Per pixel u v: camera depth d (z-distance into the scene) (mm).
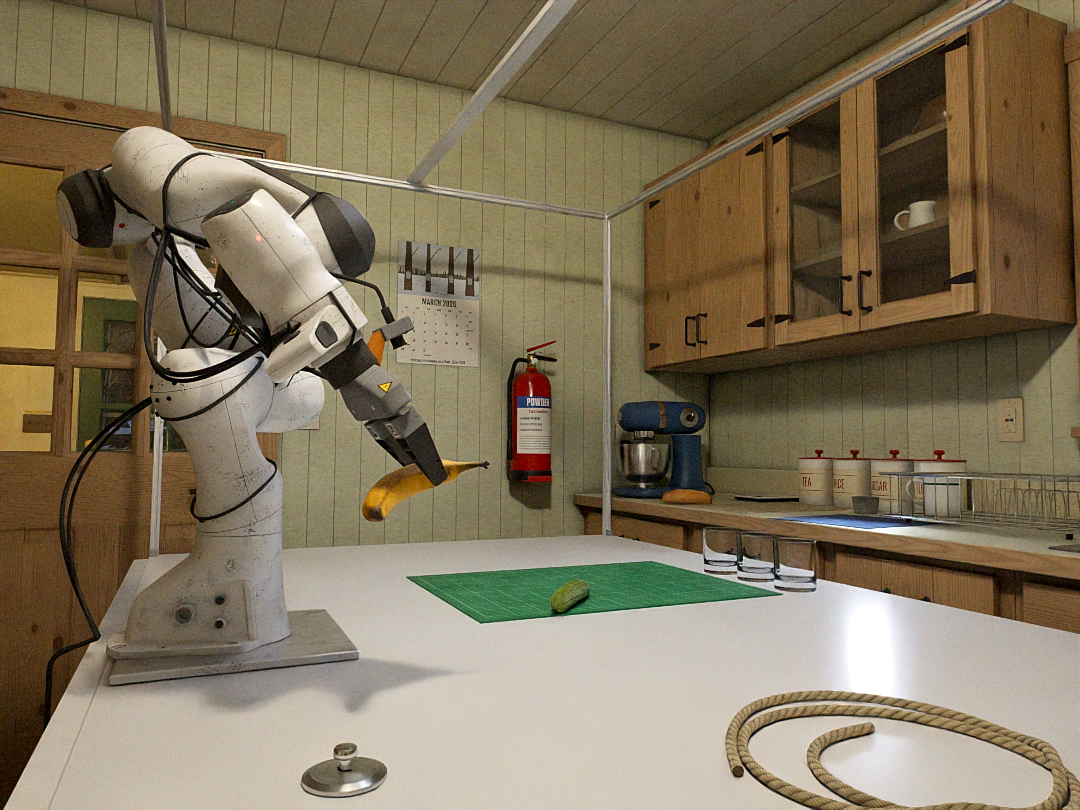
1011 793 600
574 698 822
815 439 2635
